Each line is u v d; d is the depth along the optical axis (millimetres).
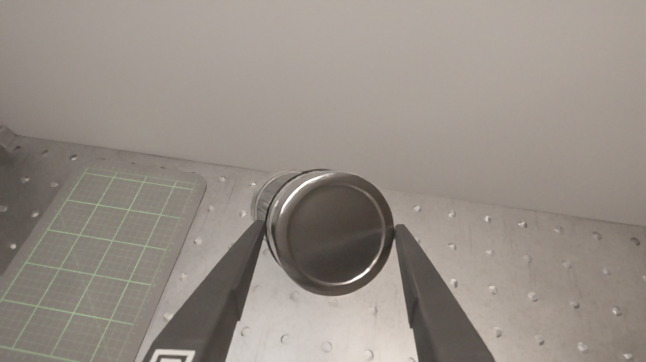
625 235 520
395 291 476
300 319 457
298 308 465
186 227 524
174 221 530
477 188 519
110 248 507
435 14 317
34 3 382
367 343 442
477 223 530
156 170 579
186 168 584
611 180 456
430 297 149
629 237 518
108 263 495
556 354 436
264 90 430
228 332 149
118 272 488
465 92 381
